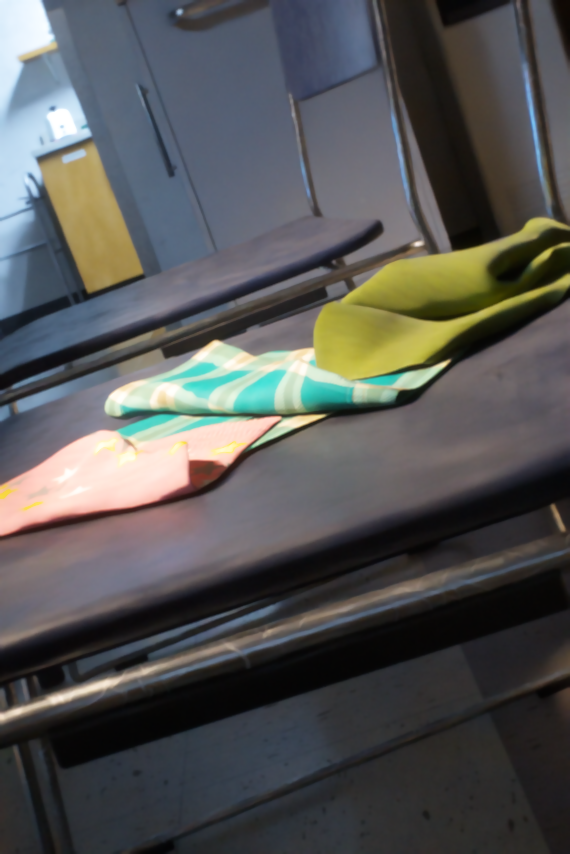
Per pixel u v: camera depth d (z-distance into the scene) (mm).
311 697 1378
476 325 541
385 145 2974
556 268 607
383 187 2995
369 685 1356
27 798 900
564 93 3437
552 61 3418
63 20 3702
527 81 787
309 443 496
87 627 373
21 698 1690
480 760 1132
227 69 2927
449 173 3828
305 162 1578
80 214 6963
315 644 358
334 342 574
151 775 1335
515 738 1147
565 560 349
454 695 1266
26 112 7423
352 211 3004
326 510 389
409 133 2970
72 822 1297
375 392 502
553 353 479
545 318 542
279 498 428
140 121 3770
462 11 3371
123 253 7015
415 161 2984
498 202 3494
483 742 1160
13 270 7616
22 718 367
